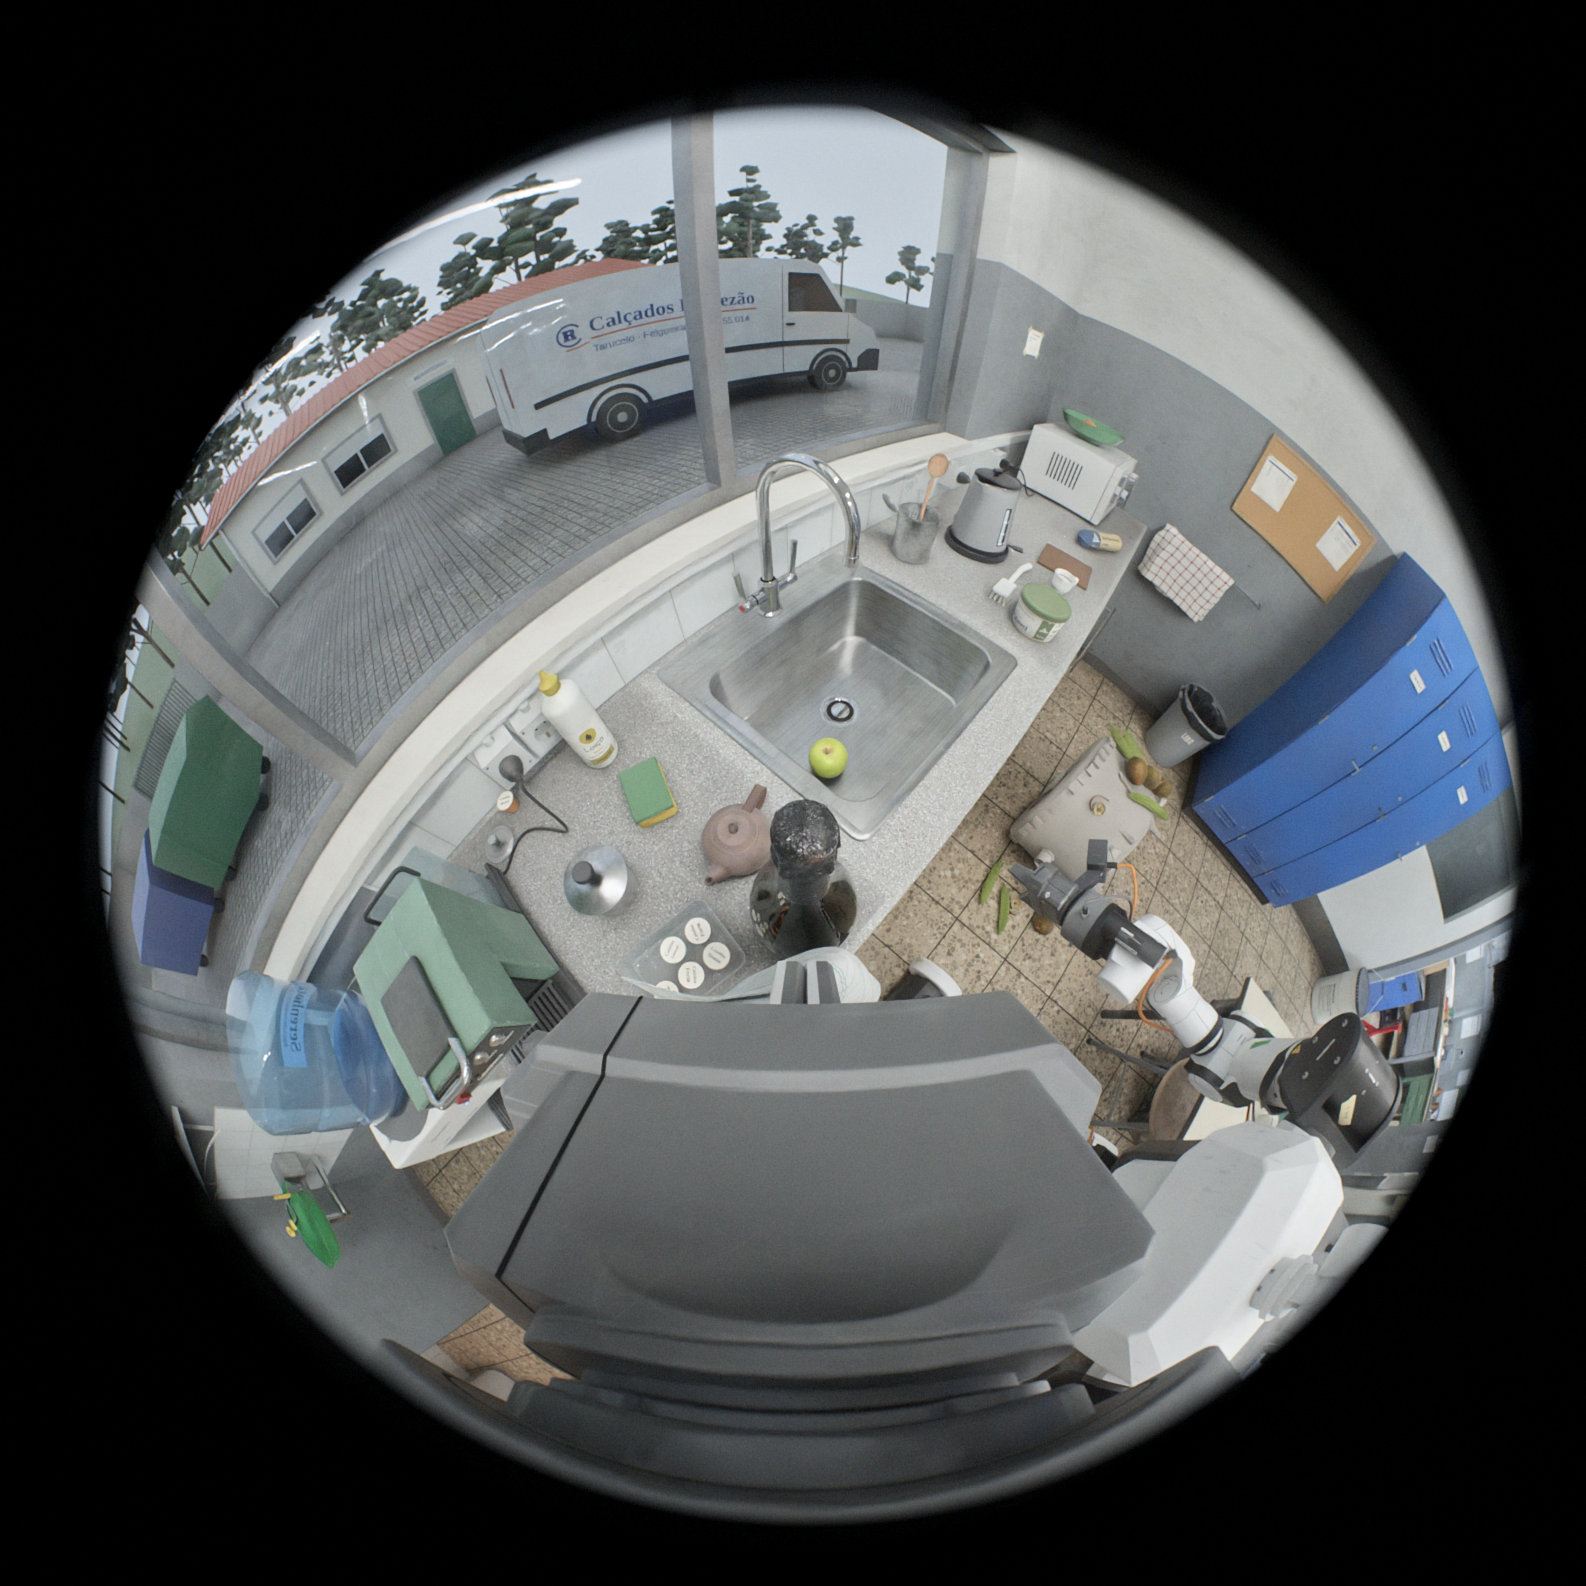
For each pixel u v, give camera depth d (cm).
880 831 62.0
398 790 42.6
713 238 18.0
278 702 23.3
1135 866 153.8
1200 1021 37.8
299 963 31.6
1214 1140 18.5
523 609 51.9
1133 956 43.6
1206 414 57.9
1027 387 85.5
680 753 66.6
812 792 63.9
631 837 61.0
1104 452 89.6
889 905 57.8
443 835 55.5
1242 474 65.1
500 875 55.4
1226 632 120.7
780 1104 5.1
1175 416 69.6
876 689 93.2
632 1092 5.1
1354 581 46.2
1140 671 175.8
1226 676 134.0
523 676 50.7
